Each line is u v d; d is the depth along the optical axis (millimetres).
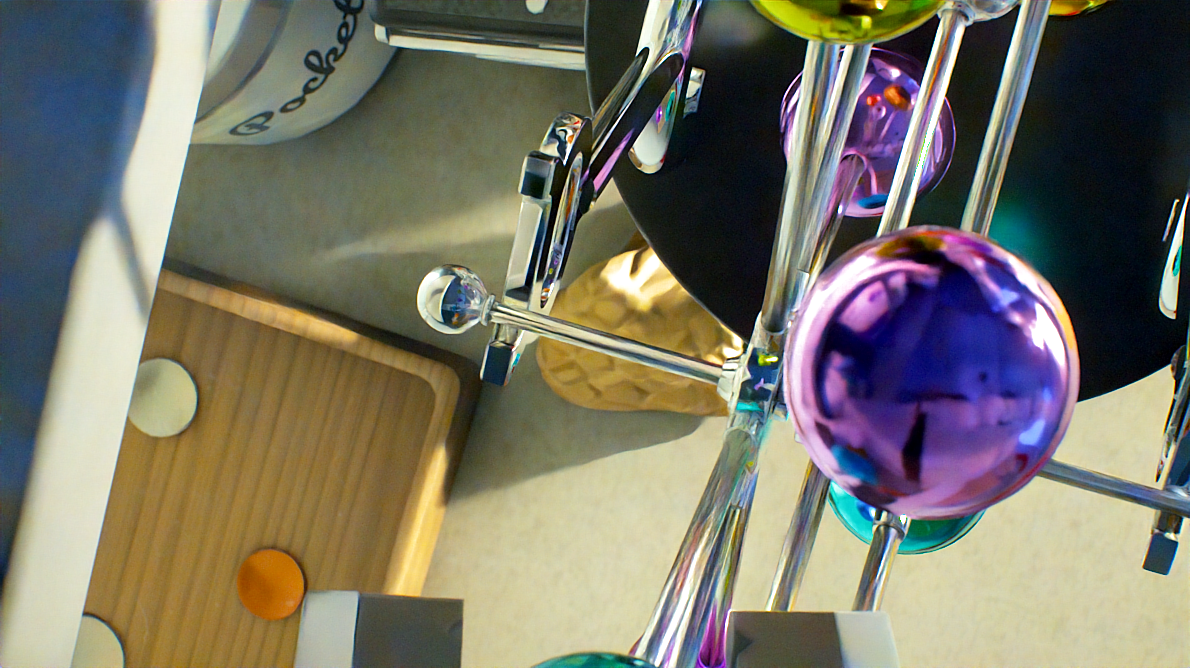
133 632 759
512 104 732
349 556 744
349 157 742
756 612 257
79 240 258
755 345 307
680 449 727
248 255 750
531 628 738
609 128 352
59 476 264
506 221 734
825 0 242
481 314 319
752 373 307
